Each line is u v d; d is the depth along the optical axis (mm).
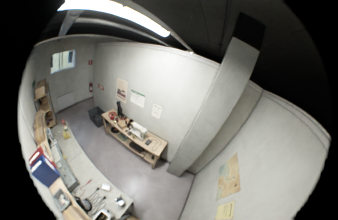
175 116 1788
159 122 1997
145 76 1674
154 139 2080
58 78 1507
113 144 2344
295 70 607
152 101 1845
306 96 694
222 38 1628
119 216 569
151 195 1590
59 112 2003
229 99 1060
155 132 2171
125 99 2123
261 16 327
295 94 1274
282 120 529
